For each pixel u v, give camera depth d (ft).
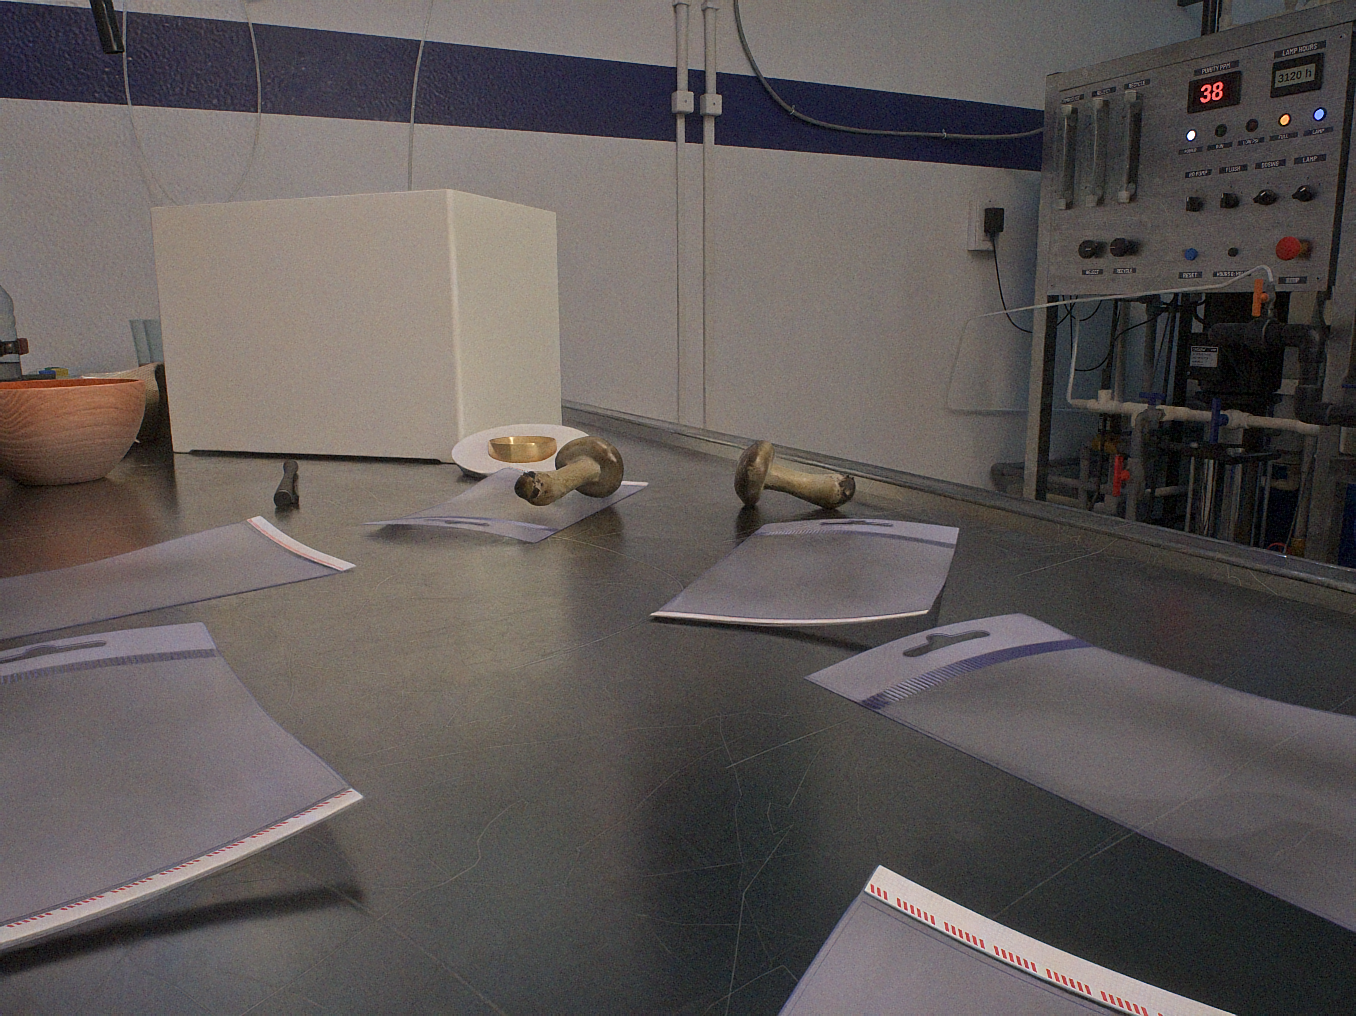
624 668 0.885
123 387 1.905
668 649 0.934
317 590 1.146
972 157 7.831
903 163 7.555
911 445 8.054
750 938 0.498
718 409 7.218
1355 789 0.642
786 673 0.869
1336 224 5.375
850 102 7.260
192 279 2.253
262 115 5.596
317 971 0.473
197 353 2.287
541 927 0.508
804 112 7.108
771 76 6.945
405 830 0.606
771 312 7.272
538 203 6.380
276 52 5.570
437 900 0.532
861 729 0.750
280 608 1.075
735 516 1.550
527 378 2.394
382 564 1.266
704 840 0.592
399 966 0.477
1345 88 5.153
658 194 6.730
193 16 5.360
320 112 5.726
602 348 6.744
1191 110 5.938
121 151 5.324
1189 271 6.085
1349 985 0.453
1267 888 0.533
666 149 6.700
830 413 7.651
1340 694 0.804
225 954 0.486
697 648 0.936
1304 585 1.073
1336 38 5.165
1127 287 6.501
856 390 7.721
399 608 1.073
